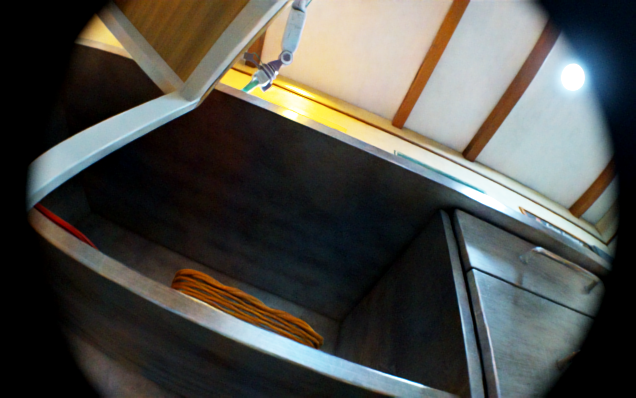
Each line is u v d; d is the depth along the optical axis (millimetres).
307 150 514
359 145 488
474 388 253
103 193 764
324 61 2521
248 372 290
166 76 364
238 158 564
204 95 398
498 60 2144
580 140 2310
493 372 257
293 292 824
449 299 364
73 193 729
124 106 549
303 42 2455
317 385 261
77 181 729
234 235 723
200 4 316
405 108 2491
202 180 627
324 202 581
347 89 2633
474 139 2567
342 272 710
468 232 448
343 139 484
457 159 2540
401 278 553
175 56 367
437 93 2453
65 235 243
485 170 2609
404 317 469
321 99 2511
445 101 2478
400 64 2381
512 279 389
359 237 620
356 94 2642
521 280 395
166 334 283
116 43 1604
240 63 2585
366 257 654
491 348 278
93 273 237
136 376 556
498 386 242
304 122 484
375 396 247
